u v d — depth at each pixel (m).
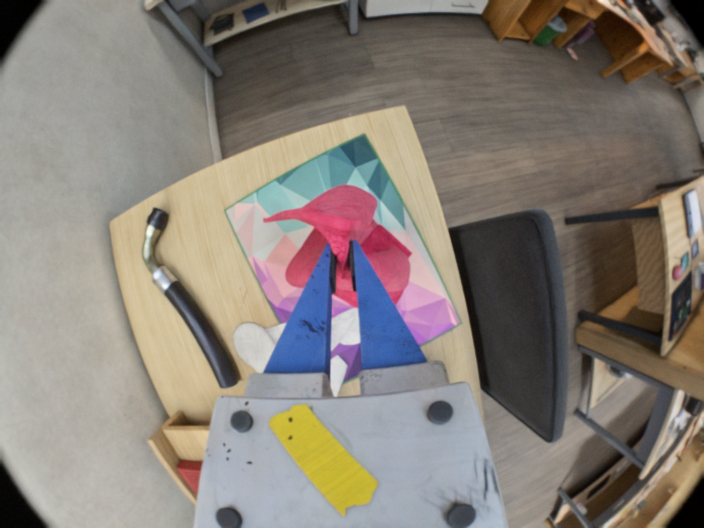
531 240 0.323
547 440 0.336
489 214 1.270
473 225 0.480
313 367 0.089
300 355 0.094
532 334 0.359
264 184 0.454
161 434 0.373
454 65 1.231
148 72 0.624
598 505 1.073
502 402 0.493
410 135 0.450
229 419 0.058
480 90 1.238
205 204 0.455
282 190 0.452
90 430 0.244
